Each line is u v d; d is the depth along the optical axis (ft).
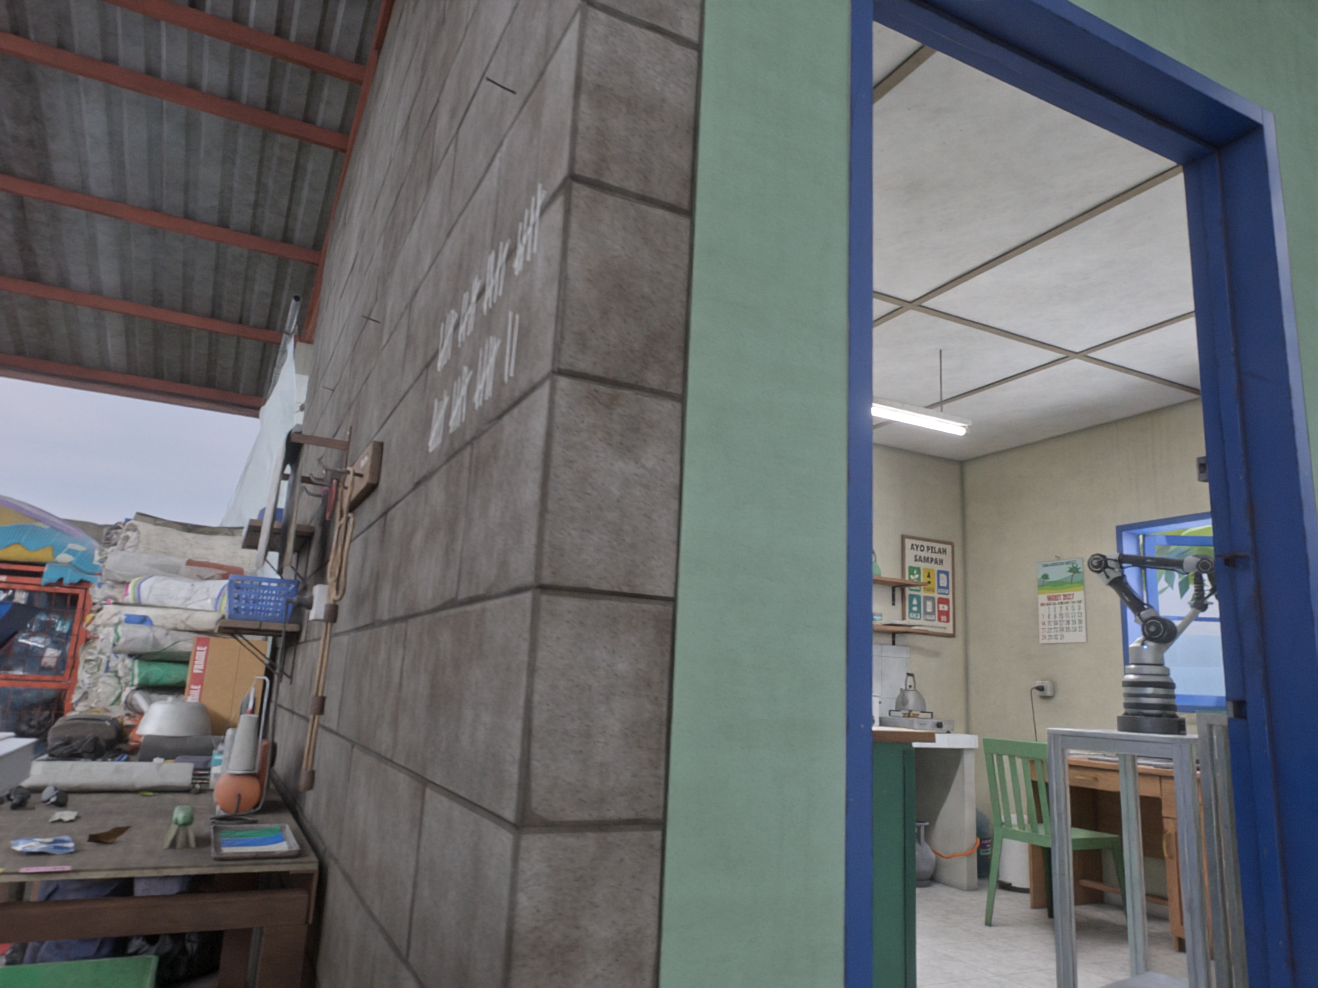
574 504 2.821
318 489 9.872
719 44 3.409
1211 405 5.222
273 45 14.467
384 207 7.900
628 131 3.154
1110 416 16.394
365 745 5.025
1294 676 4.623
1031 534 17.986
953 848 16.241
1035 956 11.900
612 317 2.992
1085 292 11.581
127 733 13.142
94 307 20.663
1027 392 15.364
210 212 18.295
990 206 9.698
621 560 2.866
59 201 17.413
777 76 3.519
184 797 7.826
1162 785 12.961
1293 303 5.000
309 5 14.043
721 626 2.986
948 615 18.995
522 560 2.866
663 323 3.088
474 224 4.286
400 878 3.776
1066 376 14.535
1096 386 14.915
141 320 21.697
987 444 18.543
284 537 8.211
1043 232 10.173
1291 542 4.727
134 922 5.016
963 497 19.793
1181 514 15.215
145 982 7.870
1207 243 5.343
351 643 6.032
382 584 5.220
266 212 18.429
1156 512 15.630
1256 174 5.175
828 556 3.238
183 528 13.948
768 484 3.170
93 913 4.938
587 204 3.021
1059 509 17.465
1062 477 17.506
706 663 2.938
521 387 3.155
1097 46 4.631
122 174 17.323
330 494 6.614
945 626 18.905
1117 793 15.417
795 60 3.578
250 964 9.268
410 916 3.538
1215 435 5.176
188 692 11.319
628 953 2.662
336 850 5.365
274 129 15.969
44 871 4.875
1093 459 16.931
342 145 16.437
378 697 4.829
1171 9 4.938
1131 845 8.995
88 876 4.960
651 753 2.798
